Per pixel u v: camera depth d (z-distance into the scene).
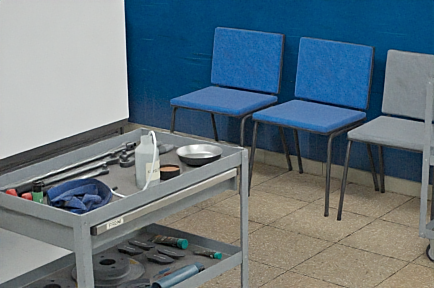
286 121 5.069
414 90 4.990
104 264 3.322
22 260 4.010
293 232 4.873
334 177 5.625
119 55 3.628
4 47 3.189
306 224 4.970
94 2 3.464
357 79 5.180
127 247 3.427
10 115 3.278
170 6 6.001
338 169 5.591
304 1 5.402
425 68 4.935
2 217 2.944
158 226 3.564
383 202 5.252
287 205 5.229
